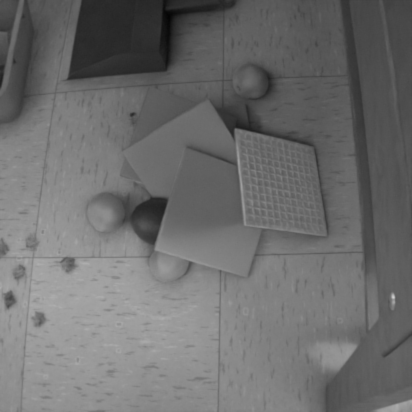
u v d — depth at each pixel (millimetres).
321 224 879
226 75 1006
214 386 827
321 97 967
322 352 822
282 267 875
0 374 873
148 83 1023
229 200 857
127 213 940
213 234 851
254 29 1034
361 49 335
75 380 856
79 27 1089
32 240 943
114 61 997
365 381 376
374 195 314
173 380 837
